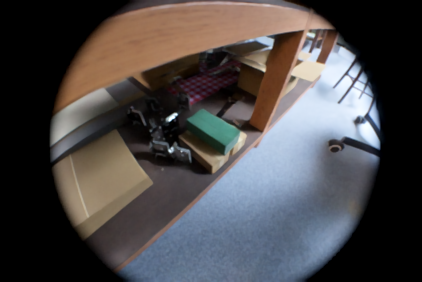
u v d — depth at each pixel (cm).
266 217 58.9
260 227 56.4
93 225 38.0
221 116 75.4
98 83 10.8
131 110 65.5
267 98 59.0
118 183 41.3
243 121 75.2
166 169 55.8
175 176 54.1
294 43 40.5
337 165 76.8
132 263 45.5
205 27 15.1
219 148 52.4
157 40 12.3
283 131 91.8
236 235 54.3
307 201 63.5
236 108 81.9
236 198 63.7
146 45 11.9
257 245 52.1
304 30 36.4
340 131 95.3
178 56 15.0
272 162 76.5
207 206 61.0
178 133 67.9
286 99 90.7
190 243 51.8
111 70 11.0
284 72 48.2
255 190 66.4
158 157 59.0
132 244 39.0
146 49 12.1
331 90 133.5
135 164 45.7
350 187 68.0
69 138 57.7
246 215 59.3
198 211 59.5
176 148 54.6
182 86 93.9
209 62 117.2
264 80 55.4
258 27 21.5
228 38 18.6
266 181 69.5
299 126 95.7
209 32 15.9
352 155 81.9
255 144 73.3
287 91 94.0
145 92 88.4
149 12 10.3
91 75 10.0
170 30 12.6
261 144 84.1
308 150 82.8
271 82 53.8
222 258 49.1
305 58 89.2
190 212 59.1
